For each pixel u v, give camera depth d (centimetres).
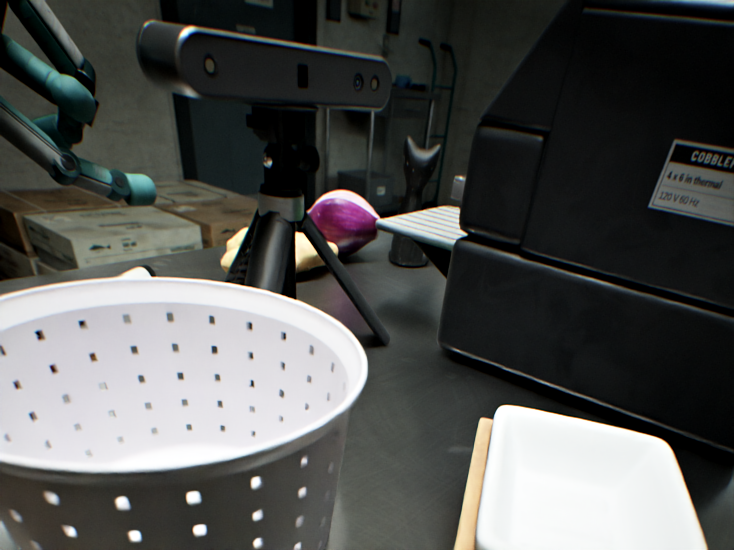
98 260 198.9
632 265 30.6
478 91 411.8
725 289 28.8
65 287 21.3
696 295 29.7
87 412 23.8
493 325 37.1
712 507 29.9
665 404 33.6
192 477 13.9
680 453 34.1
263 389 25.7
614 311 32.4
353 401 17.0
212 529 15.9
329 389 22.5
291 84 28.0
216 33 24.2
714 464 33.6
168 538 15.6
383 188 376.0
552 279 33.4
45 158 36.0
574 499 24.6
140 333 23.6
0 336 19.5
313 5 309.0
